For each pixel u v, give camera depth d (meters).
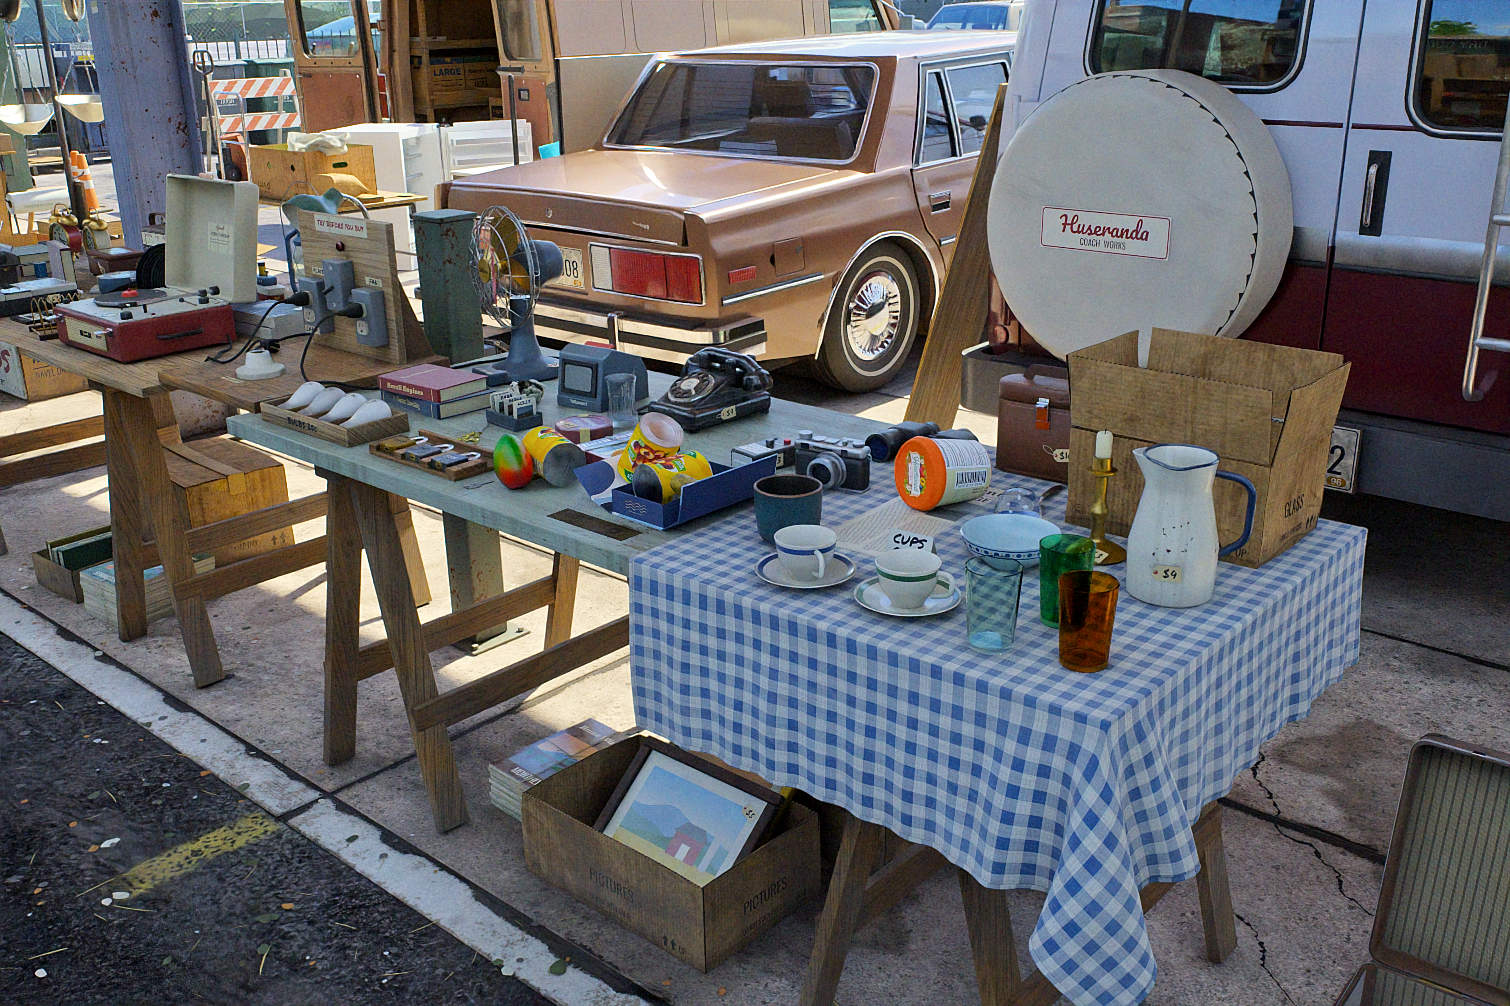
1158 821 1.607
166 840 2.704
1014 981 1.867
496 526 2.207
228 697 3.265
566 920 2.450
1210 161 3.097
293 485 4.722
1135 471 2.005
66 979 2.317
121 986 2.299
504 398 2.650
